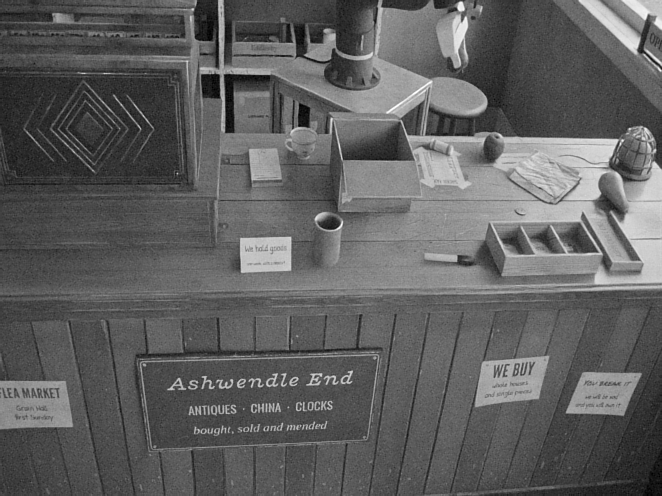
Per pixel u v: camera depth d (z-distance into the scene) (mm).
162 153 1439
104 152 1421
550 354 1727
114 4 1287
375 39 3401
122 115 1382
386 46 3779
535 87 3572
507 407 1822
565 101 3236
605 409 1870
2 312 1408
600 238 1685
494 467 1960
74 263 1491
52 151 1405
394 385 1720
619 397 1853
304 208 1719
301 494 1917
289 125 3611
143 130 1405
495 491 2015
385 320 1594
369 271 1553
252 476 1849
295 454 1819
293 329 1576
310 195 1764
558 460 1980
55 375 1565
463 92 2953
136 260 1516
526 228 1670
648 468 2065
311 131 1905
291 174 1833
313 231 1650
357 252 1602
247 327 1558
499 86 3994
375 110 2161
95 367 1567
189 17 1332
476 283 1551
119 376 1593
